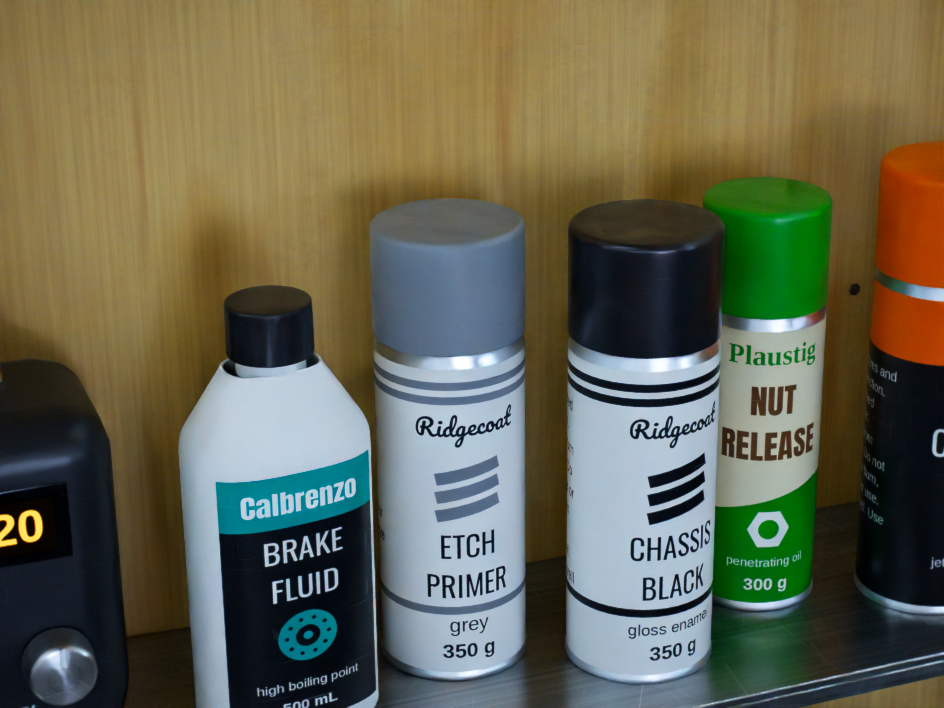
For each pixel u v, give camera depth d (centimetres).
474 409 87.2
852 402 105.7
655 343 85.4
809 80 98.4
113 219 88.7
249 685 85.3
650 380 86.0
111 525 82.6
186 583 95.9
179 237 90.0
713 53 96.1
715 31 95.8
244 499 82.2
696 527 89.4
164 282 90.5
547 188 95.5
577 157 95.5
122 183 88.3
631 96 95.4
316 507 83.6
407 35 90.5
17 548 80.6
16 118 85.7
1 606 81.3
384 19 89.9
